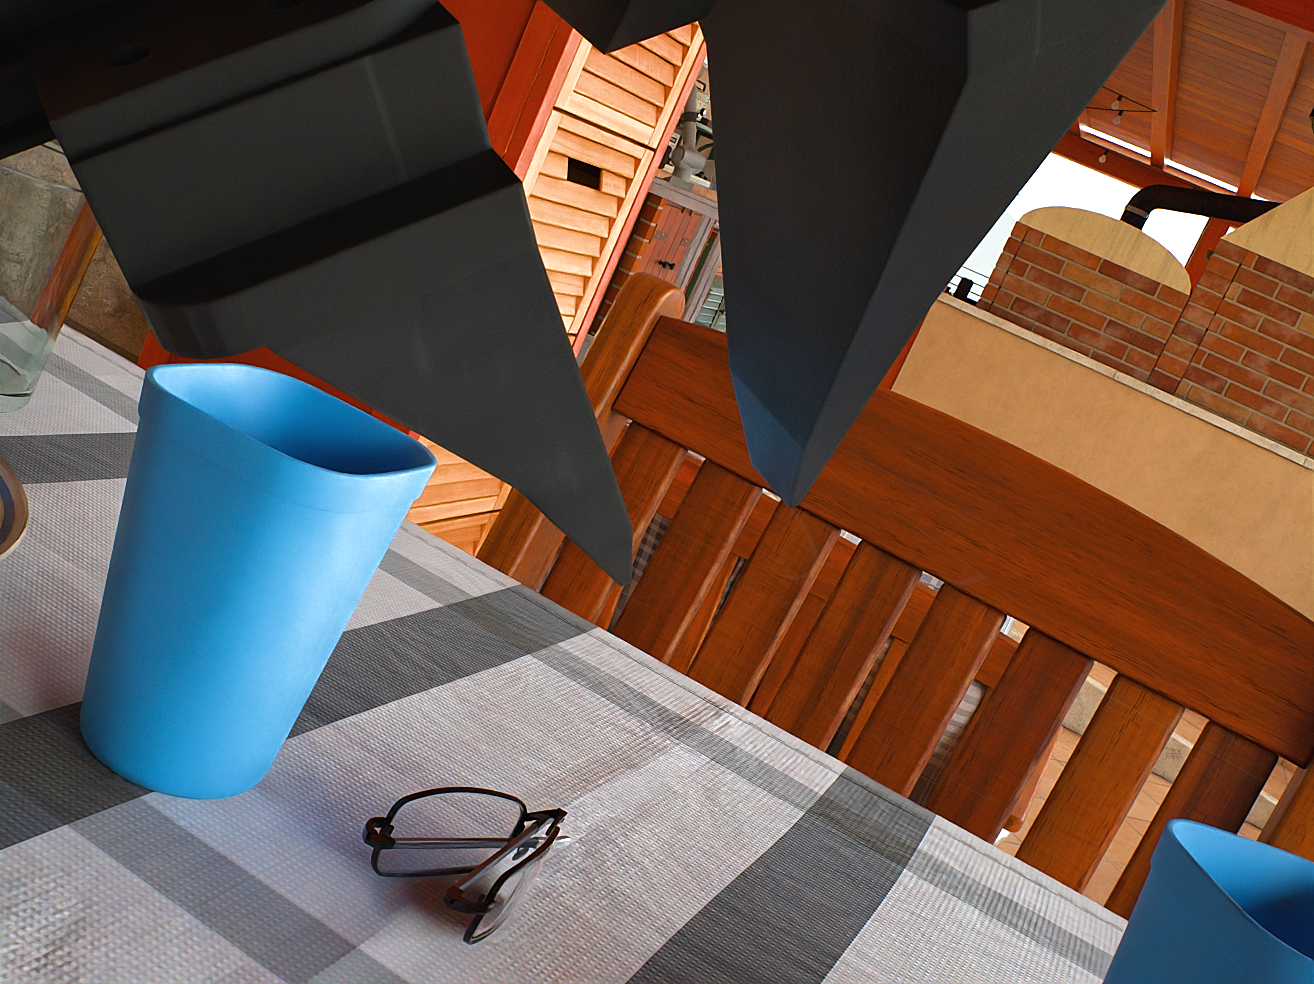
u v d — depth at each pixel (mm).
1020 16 116
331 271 102
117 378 653
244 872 335
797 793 522
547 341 121
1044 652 823
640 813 453
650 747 506
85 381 629
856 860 486
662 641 896
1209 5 6677
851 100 135
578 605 916
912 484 854
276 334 103
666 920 395
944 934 459
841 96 136
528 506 917
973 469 844
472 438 129
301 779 386
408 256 104
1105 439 5748
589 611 914
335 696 442
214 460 319
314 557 328
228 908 319
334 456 378
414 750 430
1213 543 5629
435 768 425
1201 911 298
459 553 620
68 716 366
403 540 606
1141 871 790
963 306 5895
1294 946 341
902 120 128
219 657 332
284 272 101
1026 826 3825
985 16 114
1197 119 8671
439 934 345
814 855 477
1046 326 5964
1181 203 6120
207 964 298
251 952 308
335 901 339
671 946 383
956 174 130
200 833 343
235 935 311
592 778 462
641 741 508
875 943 433
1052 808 810
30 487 494
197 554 326
